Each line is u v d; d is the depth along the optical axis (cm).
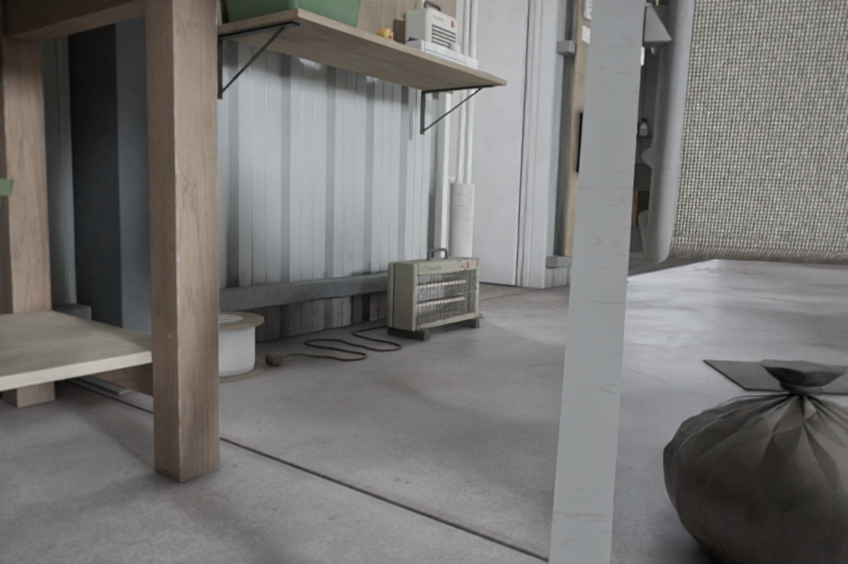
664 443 120.1
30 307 128.4
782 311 290.4
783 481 70.3
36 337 105.7
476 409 136.7
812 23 51.8
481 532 85.3
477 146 354.4
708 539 75.8
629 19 54.2
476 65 206.3
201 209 95.4
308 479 99.8
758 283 406.0
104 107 137.2
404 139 243.5
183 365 95.4
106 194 139.4
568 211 343.9
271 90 190.6
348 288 214.7
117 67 133.7
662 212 60.1
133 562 75.7
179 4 89.6
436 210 262.4
